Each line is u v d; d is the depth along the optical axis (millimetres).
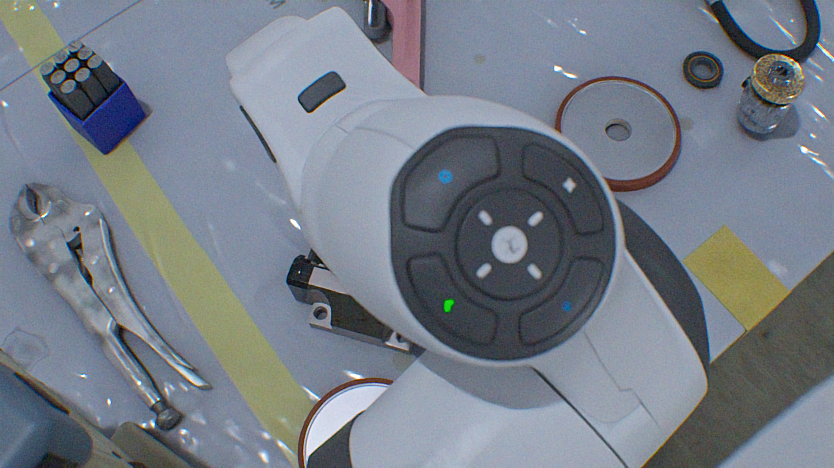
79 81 597
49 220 621
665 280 299
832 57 668
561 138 243
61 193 630
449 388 298
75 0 732
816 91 655
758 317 578
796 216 609
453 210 233
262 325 594
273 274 610
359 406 556
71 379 582
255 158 652
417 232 232
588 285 240
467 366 300
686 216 614
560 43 684
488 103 258
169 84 686
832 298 1357
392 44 691
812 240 601
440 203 232
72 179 652
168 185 645
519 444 283
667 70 669
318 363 580
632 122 638
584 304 240
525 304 236
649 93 648
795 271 591
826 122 642
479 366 297
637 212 617
